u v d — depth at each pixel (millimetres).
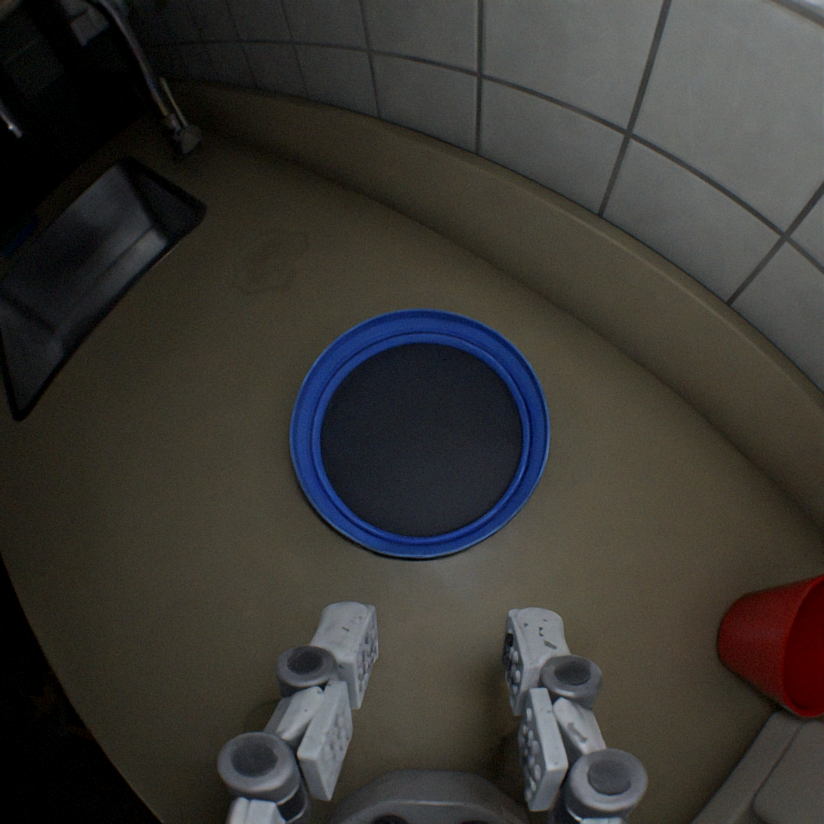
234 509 289
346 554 273
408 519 275
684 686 213
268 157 452
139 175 513
